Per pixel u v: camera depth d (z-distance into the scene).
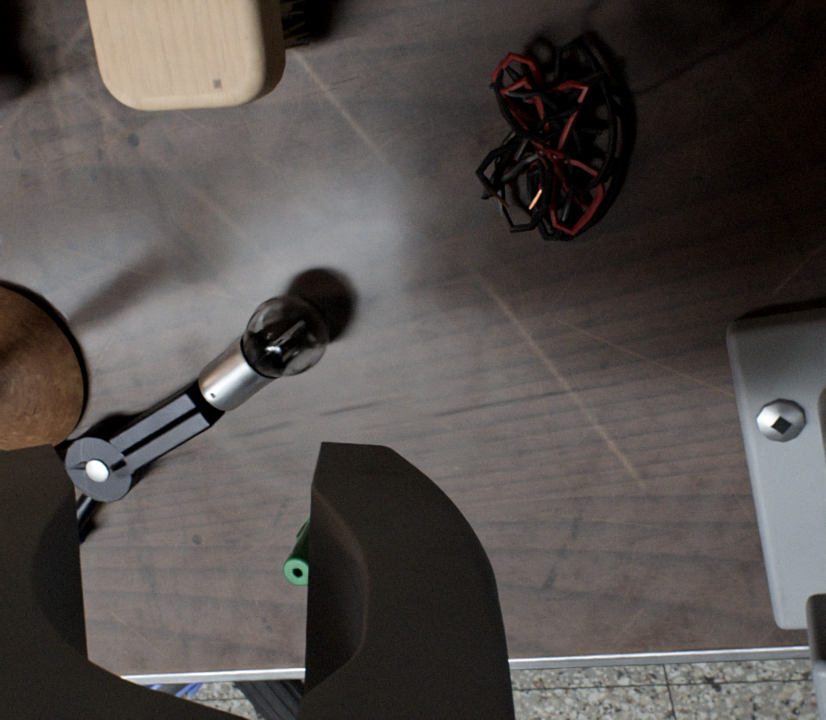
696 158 0.261
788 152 0.255
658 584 0.311
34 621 0.124
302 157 0.289
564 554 0.316
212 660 0.372
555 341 0.290
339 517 0.153
